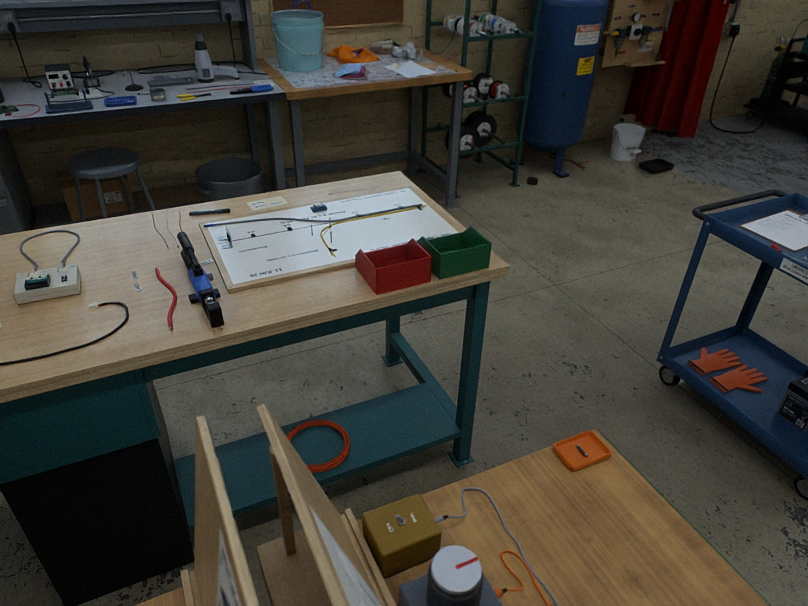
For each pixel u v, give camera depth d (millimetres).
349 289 1749
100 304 1653
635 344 3040
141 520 1837
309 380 2772
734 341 2846
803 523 2217
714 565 1070
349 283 1774
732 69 5677
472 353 2081
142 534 1870
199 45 3287
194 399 2657
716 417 2640
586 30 4126
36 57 3367
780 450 2284
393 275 1717
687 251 3813
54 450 1567
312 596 976
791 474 2397
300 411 2612
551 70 4284
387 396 2437
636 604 1009
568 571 1053
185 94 3167
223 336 1565
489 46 4435
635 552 1086
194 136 3937
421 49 3841
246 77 3496
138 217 2077
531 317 3207
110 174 3112
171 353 1526
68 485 1656
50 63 3408
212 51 3719
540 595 1017
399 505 1072
